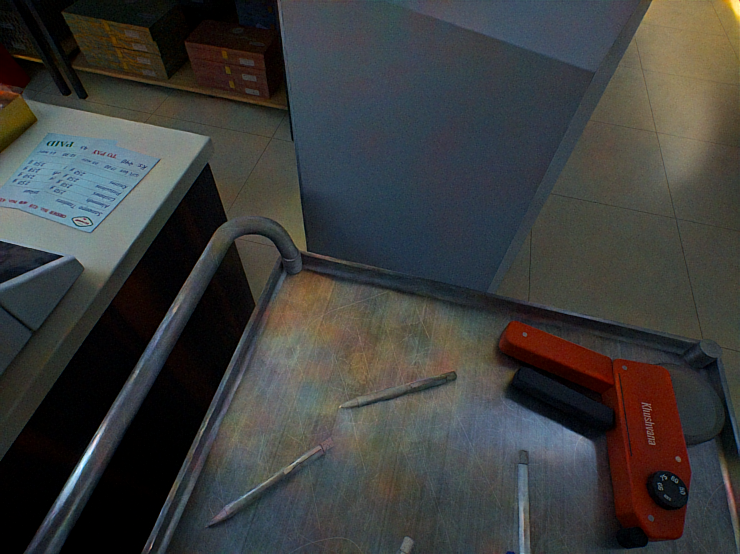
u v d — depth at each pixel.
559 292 1.592
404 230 0.724
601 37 0.443
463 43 0.454
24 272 0.430
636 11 0.536
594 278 1.636
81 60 2.020
